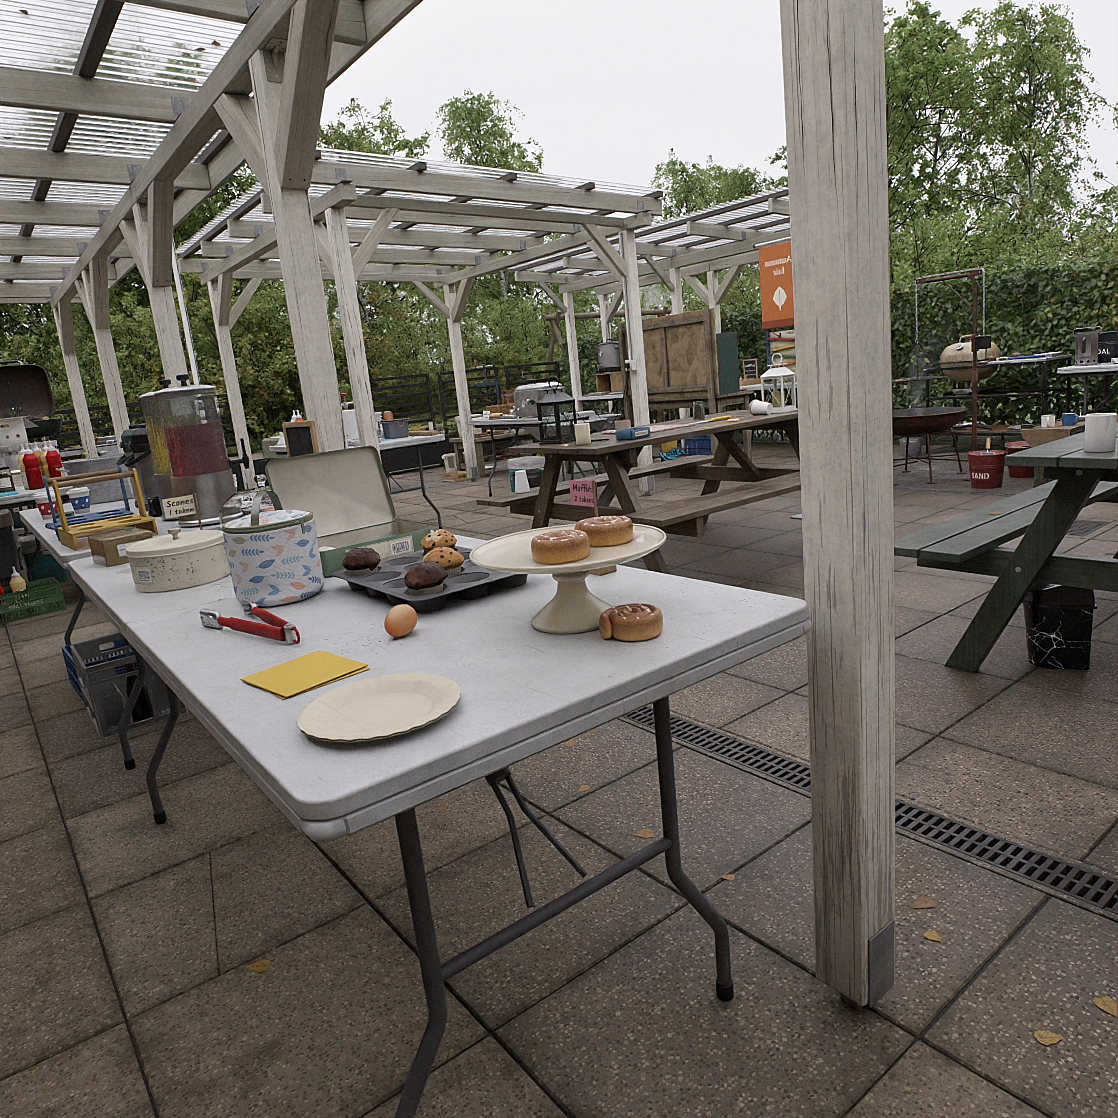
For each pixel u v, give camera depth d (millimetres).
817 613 1193
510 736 835
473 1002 1448
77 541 2455
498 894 1751
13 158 3602
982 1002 1323
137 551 1630
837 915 1288
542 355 25617
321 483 1816
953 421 6038
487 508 7107
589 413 7109
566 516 4291
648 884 1732
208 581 1680
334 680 1019
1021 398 7572
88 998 1547
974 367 5869
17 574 4893
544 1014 1403
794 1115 1161
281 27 2241
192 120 2958
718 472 5124
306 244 2515
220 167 3954
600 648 1040
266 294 21912
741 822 1927
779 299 5196
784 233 8178
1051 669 2584
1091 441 2133
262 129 2451
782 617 1093
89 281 5455
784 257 5097
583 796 2131
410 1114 1006
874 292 1069
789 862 1754
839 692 1192
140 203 3902
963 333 7829
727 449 4743
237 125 2615
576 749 2393
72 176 3751
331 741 814
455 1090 1266
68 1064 1386
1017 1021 1277
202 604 1507
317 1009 1467
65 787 2479
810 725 1249
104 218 4673
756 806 1989
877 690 1189
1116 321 6725
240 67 2488
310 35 2127
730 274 9625
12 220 4405
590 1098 1227
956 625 3071
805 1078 1221
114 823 2226
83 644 3100
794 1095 1194
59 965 1651
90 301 5476
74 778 2537
